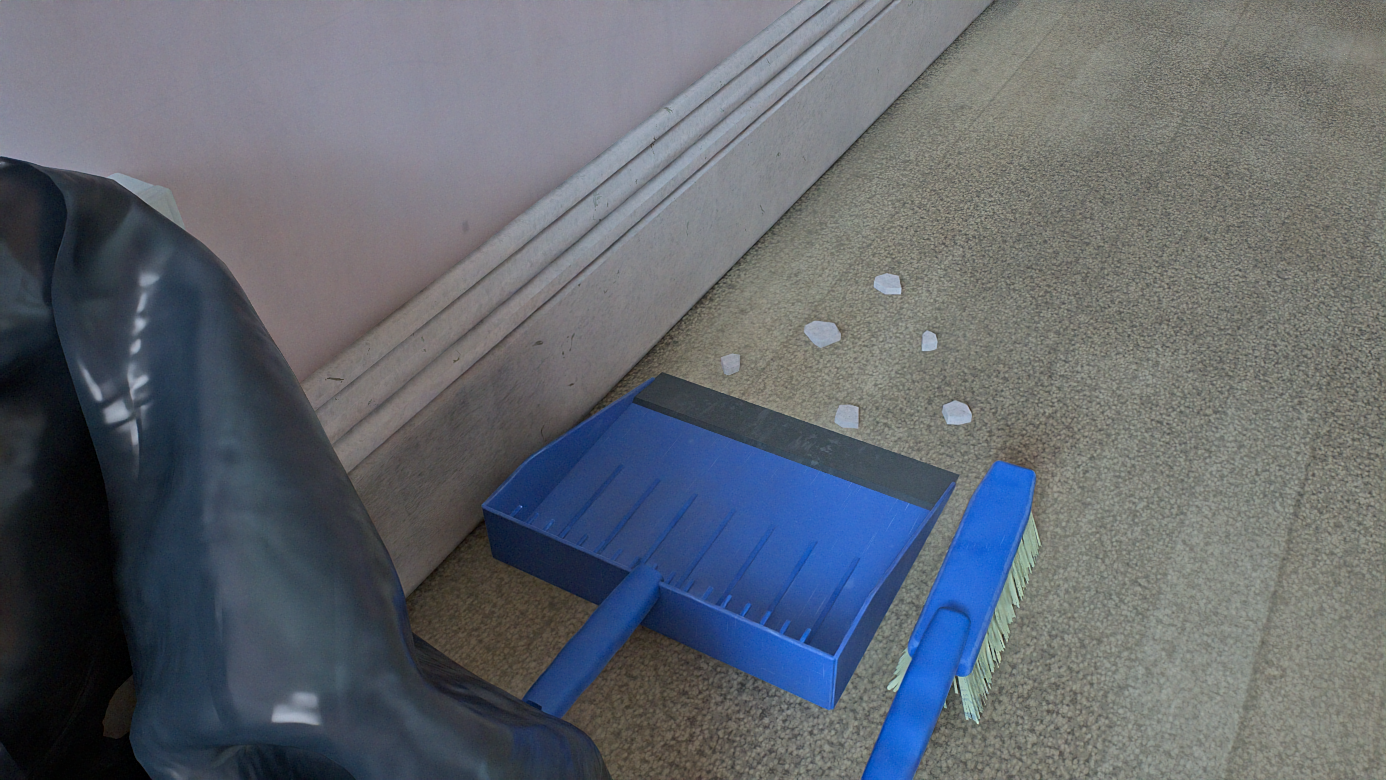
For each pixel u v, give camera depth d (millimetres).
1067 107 1221
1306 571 720
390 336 647
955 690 656
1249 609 698
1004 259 1001
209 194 520
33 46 429
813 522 760
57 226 403
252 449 394
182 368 411
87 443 450
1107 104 1224
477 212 695
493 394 734
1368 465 791
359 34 568
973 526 676
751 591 717
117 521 423
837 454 810
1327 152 1129
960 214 1061
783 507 772
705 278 958
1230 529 749
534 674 678
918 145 1167
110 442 423
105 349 419
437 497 715
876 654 681
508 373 742
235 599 374
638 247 840
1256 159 1122
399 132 615
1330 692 651
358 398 633
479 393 720
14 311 395
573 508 778
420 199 646
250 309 427
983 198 1082
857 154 1156
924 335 907
